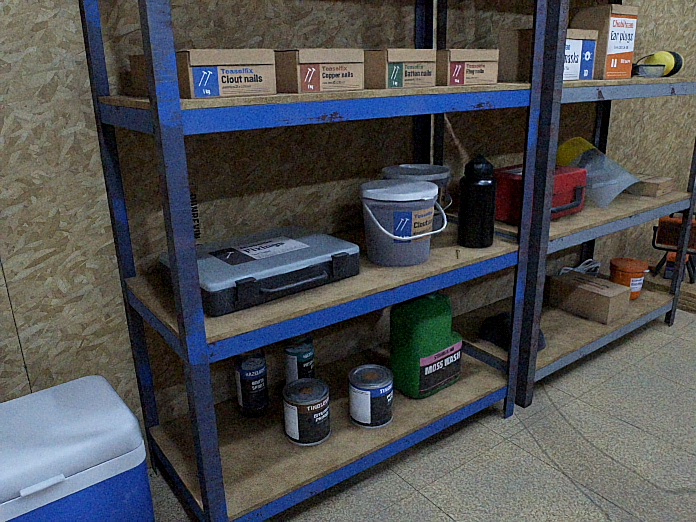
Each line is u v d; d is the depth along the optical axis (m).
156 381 1.381
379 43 1.514
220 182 1.349
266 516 1.166
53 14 1.059
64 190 1.151
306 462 1.261
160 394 1.397
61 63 1.089
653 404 1.651
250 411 1.411
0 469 0.913
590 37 1.523
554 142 1.412
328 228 1.571
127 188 1.225
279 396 1.518
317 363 1.672
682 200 1.935
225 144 1.332
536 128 1.356
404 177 1.441
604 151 2.228
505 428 1.563
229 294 1.060
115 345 1.298
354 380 1.365
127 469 1.040
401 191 1.269
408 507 1.289
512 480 1.365
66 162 1.140
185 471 1.237
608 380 1.784
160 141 0.848
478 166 1.337
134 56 1.091
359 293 1.161
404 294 1.239
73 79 1.108
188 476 1.222
